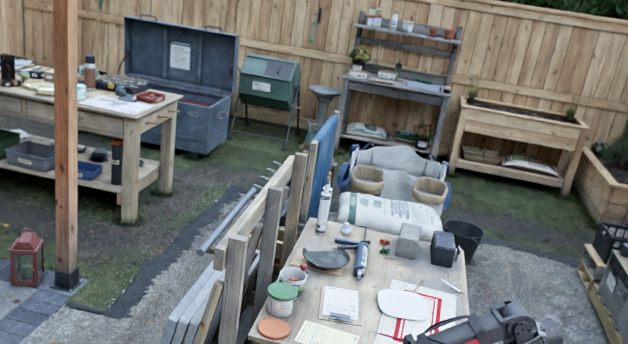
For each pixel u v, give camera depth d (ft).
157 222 14.952
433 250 9.396
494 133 20.839
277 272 11.253
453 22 21.899
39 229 13.775
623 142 22.029
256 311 9.148
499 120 20.663
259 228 8.688
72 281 11.753
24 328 10.446
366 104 23.520
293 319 7.465
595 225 18.815
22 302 11.144
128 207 14.524
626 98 21.531
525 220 18.569
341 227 9.980
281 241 10.807
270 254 8.780
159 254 13.462
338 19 22.696
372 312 7.868
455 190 20.249
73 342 10.279
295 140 22.879
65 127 10.591
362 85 21.271
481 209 18.921
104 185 14.627
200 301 7.838
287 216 10.426
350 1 22.395
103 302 11.482
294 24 23.094
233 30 23.655
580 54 21.376
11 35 24.812
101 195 15.952
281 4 22.948
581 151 20.427
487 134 20.898
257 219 8.202
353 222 10.684
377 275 8.820
